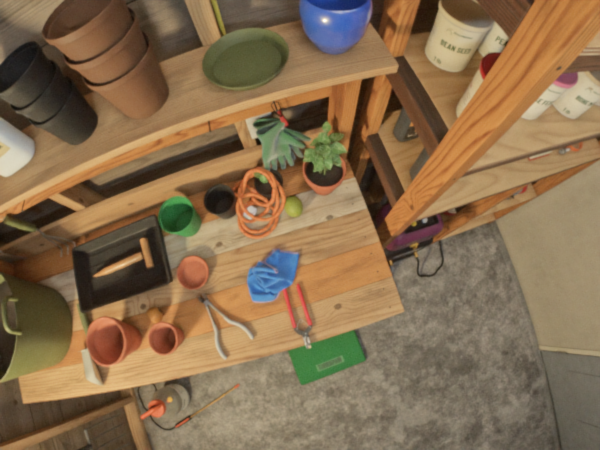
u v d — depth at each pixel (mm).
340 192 982
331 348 1638
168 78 479
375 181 1680
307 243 946
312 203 977
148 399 1632
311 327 874
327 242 944
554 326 1418
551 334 1452
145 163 917
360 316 884
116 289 936
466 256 1756
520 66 273
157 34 511
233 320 899
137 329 894
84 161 447
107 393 1495
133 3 426
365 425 1548
